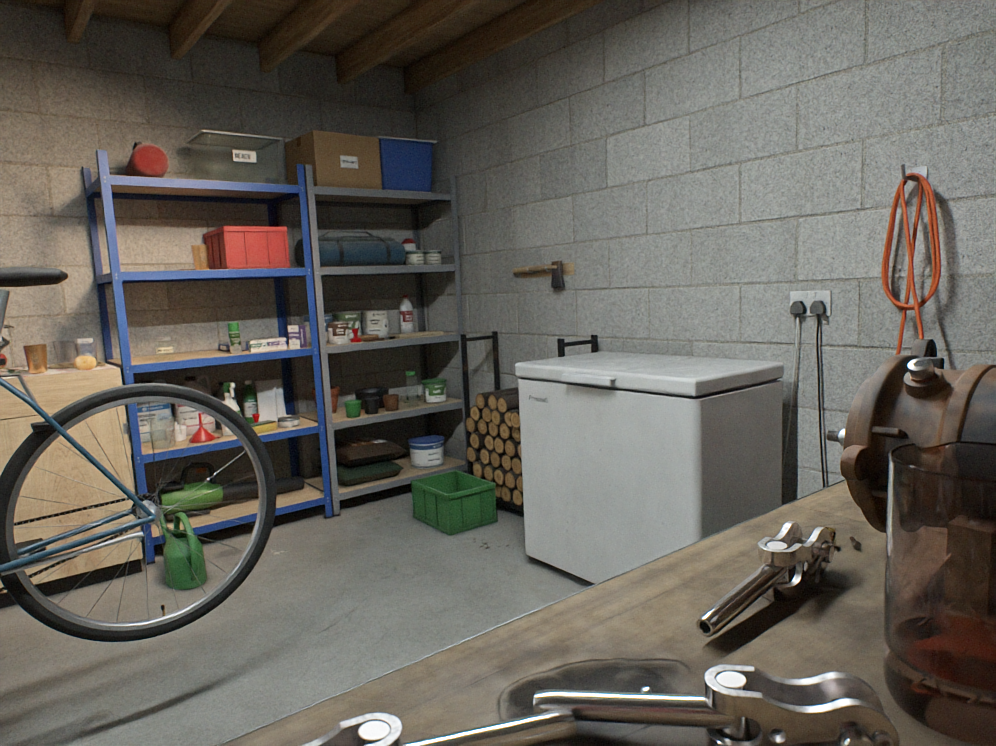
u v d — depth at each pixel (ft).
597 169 10.300
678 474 7.259
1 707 6.681
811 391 8.089
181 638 7.882
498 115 11.949
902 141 7.013
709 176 8.816
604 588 1.924
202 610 6.324
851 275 7.568
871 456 1.728
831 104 7.522
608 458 8.042
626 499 7.893
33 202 10.192
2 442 8.618
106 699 6.732
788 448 8.404
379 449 12.584
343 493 12.013
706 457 7.166
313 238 11.323
